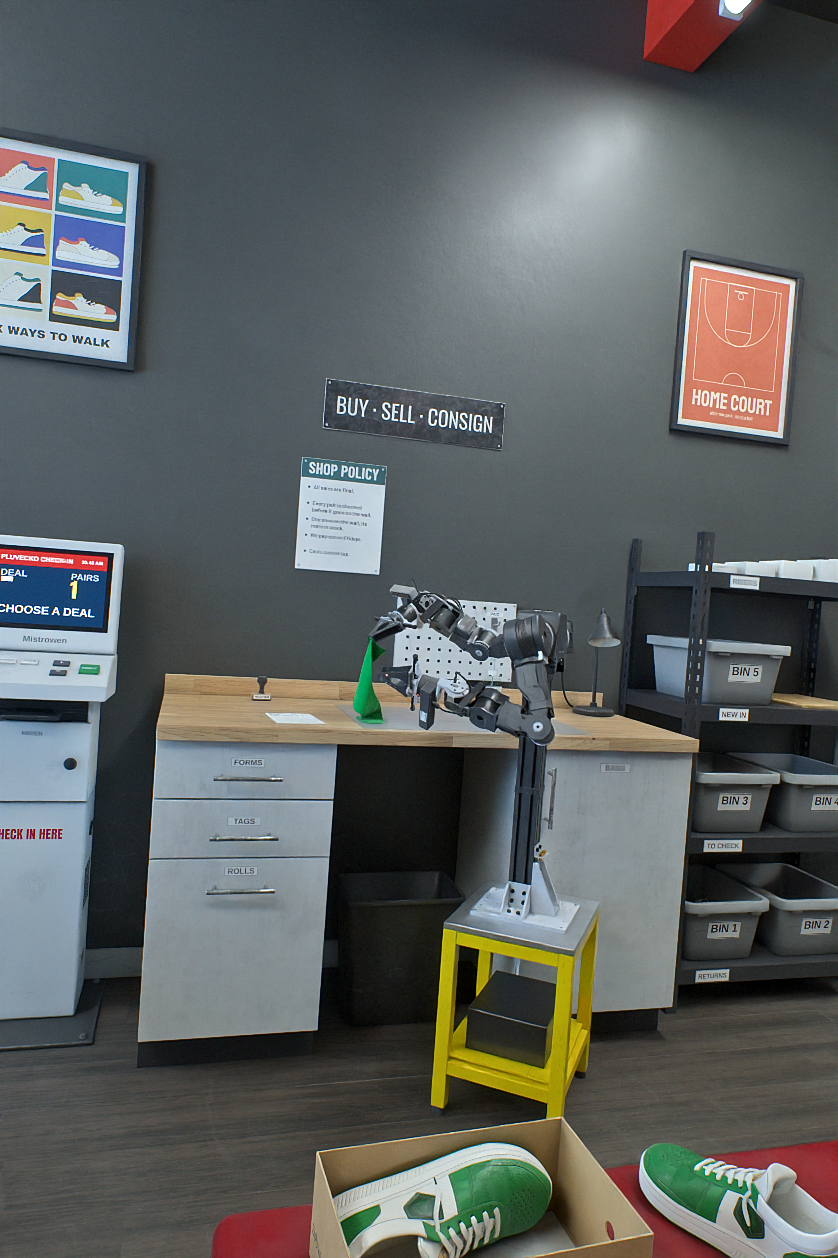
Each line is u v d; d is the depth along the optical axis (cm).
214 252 262.9
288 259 268.9
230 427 266.6
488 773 266.8
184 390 262.4
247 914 214.4
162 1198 170.9
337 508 276.3
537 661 195.5
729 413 312.8
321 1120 199.8
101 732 260.7
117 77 253.2
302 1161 185.0
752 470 317.2
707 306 308.4
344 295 274.1
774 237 315.1
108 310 255.0
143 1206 168.3
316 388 273.1
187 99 258.7
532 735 188.2
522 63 286.2
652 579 289.7
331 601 277.6
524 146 287.8
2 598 238.3
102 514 257.9
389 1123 200.5
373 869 285.7
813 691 323.2
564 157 291.8
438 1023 204.7
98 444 256.6
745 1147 201.1
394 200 276.9
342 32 270.0
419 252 279.9
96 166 252.3
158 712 264.9
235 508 268.2
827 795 283.1
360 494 278.1
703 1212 109.9
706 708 264.9
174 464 262.7
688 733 263.3
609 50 294.3
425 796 289.3
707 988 286.6
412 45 276.1
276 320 268.8
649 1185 115.8
